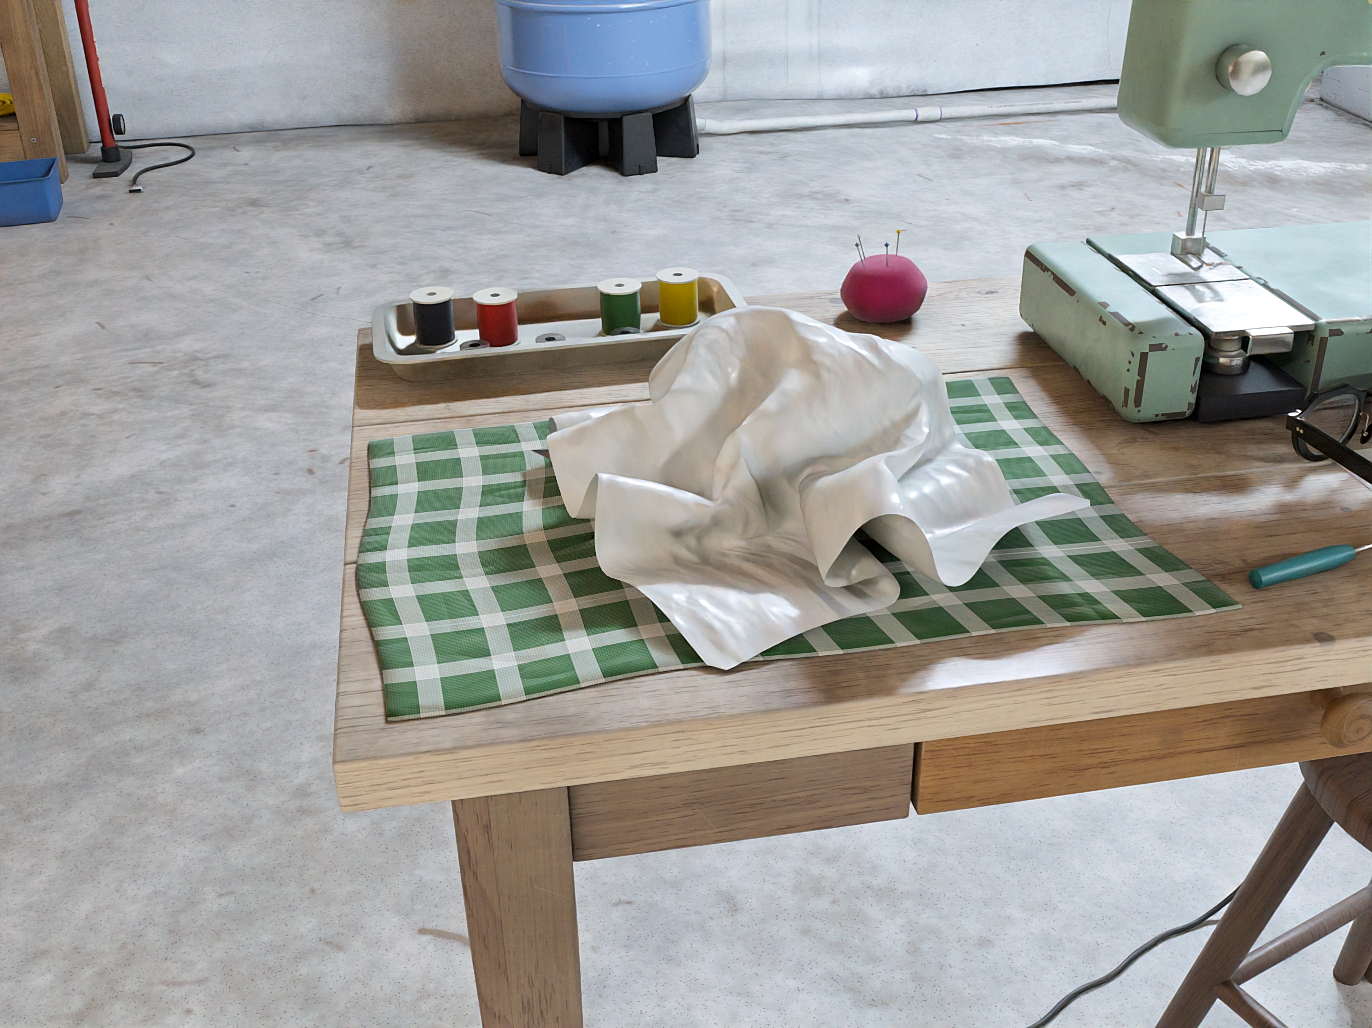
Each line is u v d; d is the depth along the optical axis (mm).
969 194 3810
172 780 1776
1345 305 874
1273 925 1529
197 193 3965
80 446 2598
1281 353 889
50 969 1507
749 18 4636
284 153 4305
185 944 1537
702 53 3965
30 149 4023
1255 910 1170
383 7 4429
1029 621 690
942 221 3616
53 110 4036
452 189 3937
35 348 3011
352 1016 1449
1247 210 3662
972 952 1508
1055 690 657
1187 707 749
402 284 3294
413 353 984
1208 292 893
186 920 1568
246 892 1605
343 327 3072
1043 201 3748
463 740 621
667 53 3854
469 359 943
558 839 706
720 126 4337
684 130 4121
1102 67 4849
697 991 1470
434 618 702
